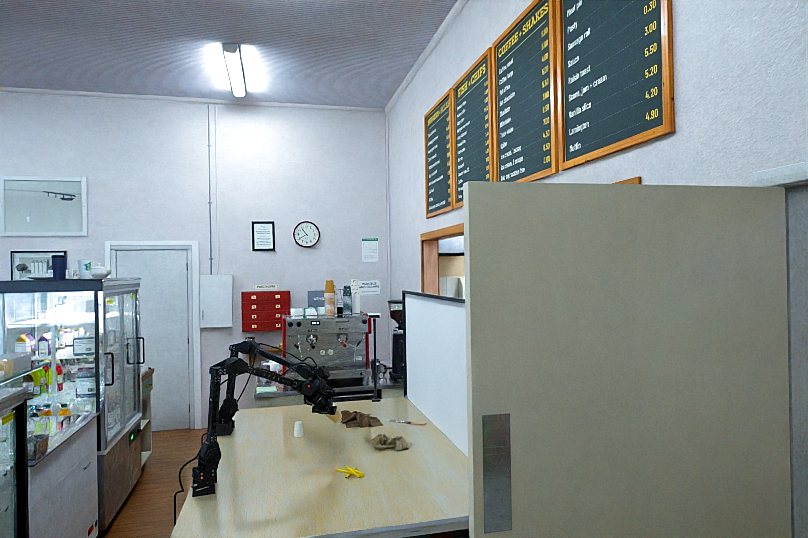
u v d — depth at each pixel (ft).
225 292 20.458
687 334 4.803
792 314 5.176
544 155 9.453
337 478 7.867
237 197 20.907
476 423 4.390
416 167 18.005
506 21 10.955
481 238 4.409
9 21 14.076
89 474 11.143
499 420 4.427
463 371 8.789
